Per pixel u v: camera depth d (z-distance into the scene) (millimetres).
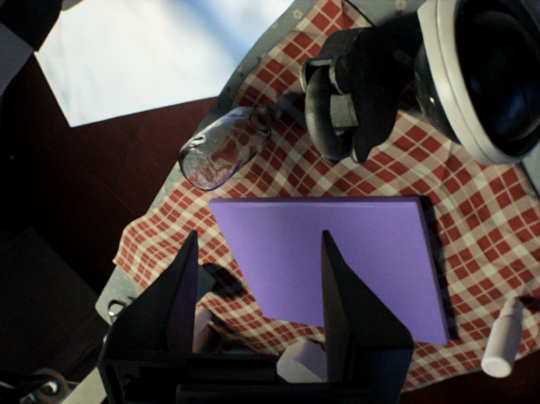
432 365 484
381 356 158
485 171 327
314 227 442
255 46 376
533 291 361
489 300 394
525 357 1547
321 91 251
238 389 142
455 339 444
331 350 199
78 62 601
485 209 346
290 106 390
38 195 2936
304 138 403
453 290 408
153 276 701
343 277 192
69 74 627
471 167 333
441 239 386
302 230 453
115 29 528
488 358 326
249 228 495
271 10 412
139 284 745
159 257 656
